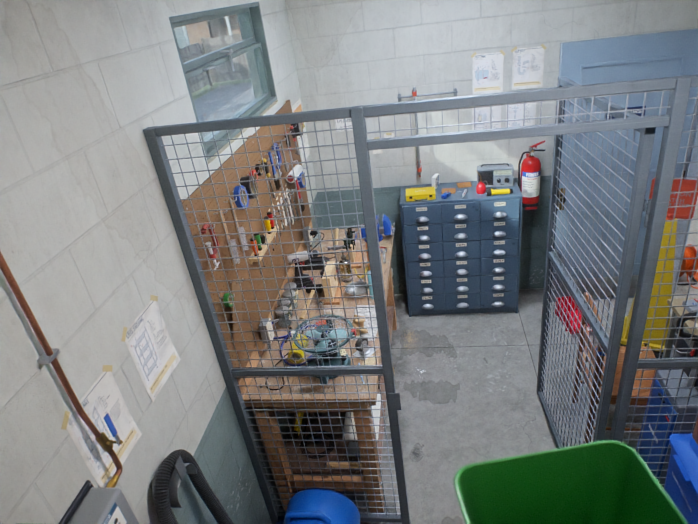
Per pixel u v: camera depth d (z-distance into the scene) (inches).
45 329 48.38
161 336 68.64
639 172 64.81
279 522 103.77
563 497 17.62
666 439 84.79
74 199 53.26
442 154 155.87
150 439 64.82
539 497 17.54
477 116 149.03
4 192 44.44
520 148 152.42
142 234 65.50
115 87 61.24
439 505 108.71
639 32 133.71
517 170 155.87
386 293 119.26
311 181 159.05
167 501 62.65
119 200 61.00
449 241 153.83
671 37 125.96
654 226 65.70
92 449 53.87
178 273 74.19
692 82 56.96
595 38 135.57
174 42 76.29
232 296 85.58
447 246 154.71
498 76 142.94
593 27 134.31
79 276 53.44
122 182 61.77
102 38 59.14
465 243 153.46
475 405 132.37
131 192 63.54
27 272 46.57
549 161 153.44
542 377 125.85
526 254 169.78
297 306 118.84
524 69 141.29
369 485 104.46
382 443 113.28
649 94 133.01
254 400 93.33
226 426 87.78
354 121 63.05
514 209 146.48
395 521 102.96
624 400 80.68
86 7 56.52
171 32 75.51
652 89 57.79
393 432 89.75
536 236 166.15
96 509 49.78
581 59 130.04
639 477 16.28
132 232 63.33
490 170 149.90
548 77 141.70
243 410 91.52
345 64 145.73
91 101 56.71
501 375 140.84
